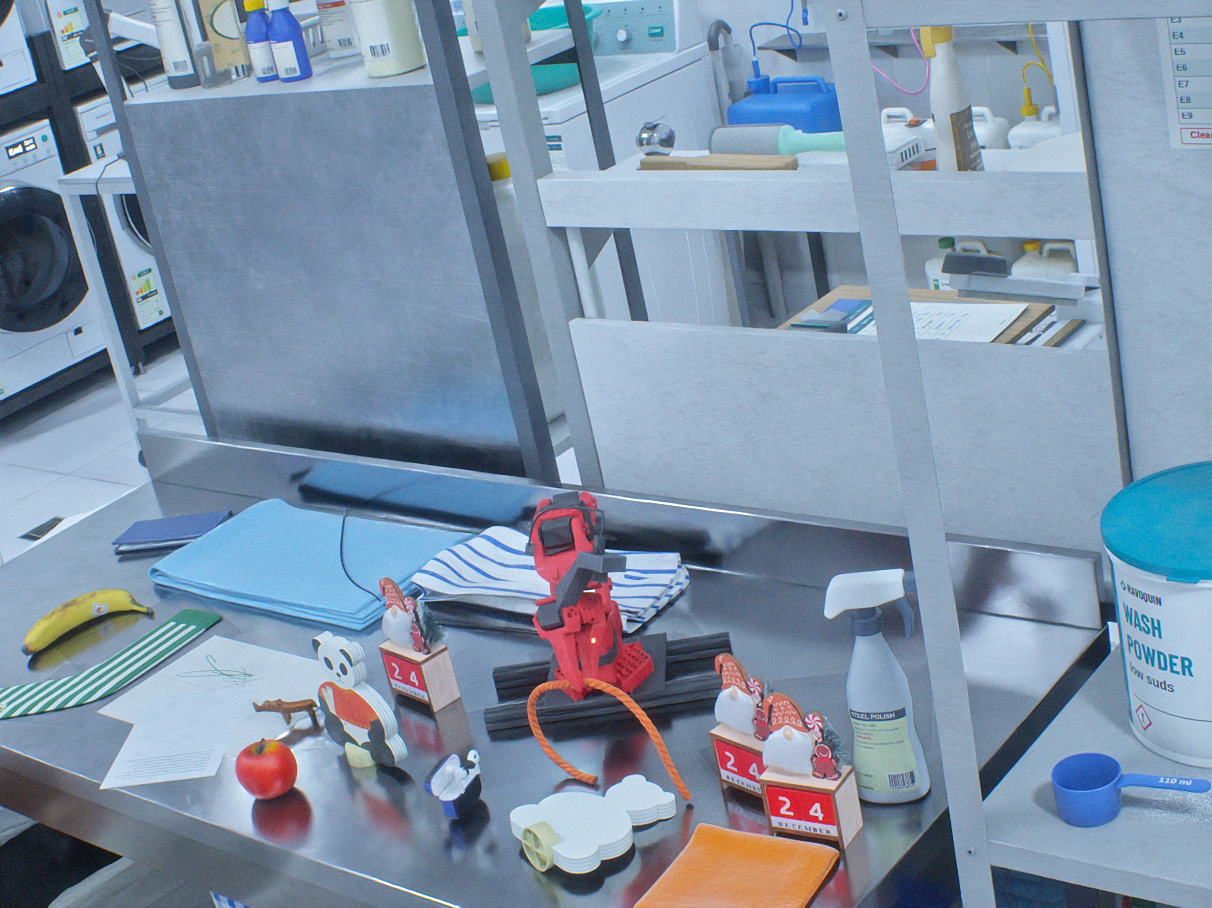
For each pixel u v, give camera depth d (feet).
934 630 5.357
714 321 17.875
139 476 18.676
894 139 7.201
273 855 6.576
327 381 9.254
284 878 6.723
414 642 7.187
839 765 5.827
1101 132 5.933
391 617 7.215
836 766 5.880
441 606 8.064
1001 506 7.102
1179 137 5.769
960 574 7.055
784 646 7.145
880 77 17.464
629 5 17.434
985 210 6.597
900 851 5.785
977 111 15.854
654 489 8.209
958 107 6.829
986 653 6.786
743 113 17.005
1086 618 6.776
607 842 6.000
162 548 9.301
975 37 16.152
